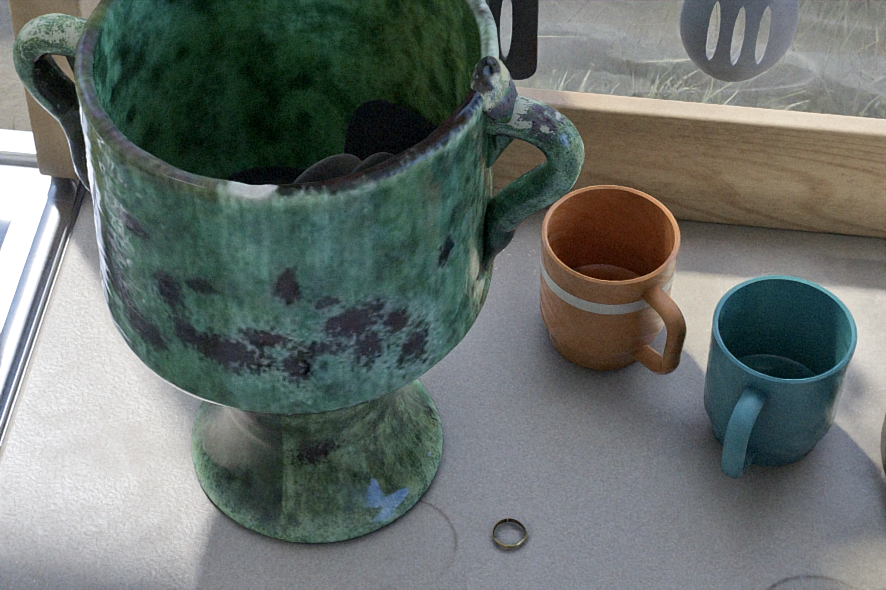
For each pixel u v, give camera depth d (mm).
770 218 1296
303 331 963
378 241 933
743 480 1170
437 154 918
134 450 1178
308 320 958
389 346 989
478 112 934
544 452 1181
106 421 1192
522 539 1140
